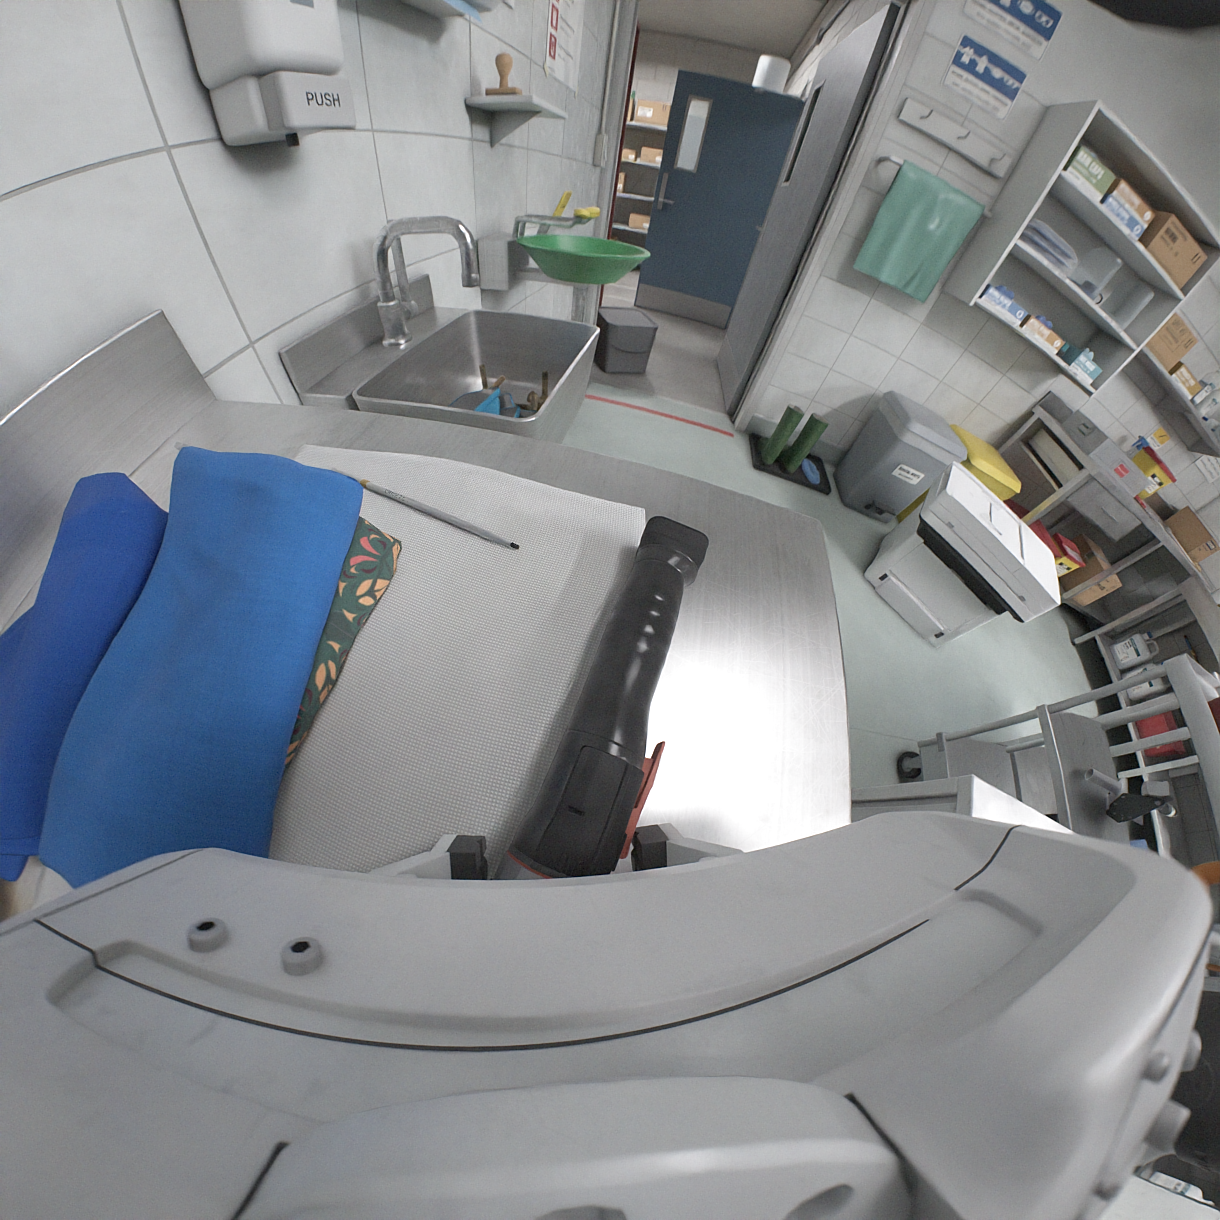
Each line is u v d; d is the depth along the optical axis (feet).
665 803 0.432
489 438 0.764
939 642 4.207
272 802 0.304
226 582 0.344
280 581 0.356
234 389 0.898
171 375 0.644
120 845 0.195
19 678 0.208
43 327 0.300
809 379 5.095
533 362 1.931
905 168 2.050
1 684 0.250
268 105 0.377
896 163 2.068
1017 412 3.894
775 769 0.465
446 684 0.479
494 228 1.958
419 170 1.138
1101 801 1.408
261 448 0.700
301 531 0.382
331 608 0.435
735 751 0.475
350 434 0.741
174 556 0.372
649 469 0.761
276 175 0.628
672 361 7.773
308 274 0.960
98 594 0.302
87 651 0.278
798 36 3.958
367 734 0.430
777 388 5.429
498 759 0.436
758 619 0.593
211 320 0.713
